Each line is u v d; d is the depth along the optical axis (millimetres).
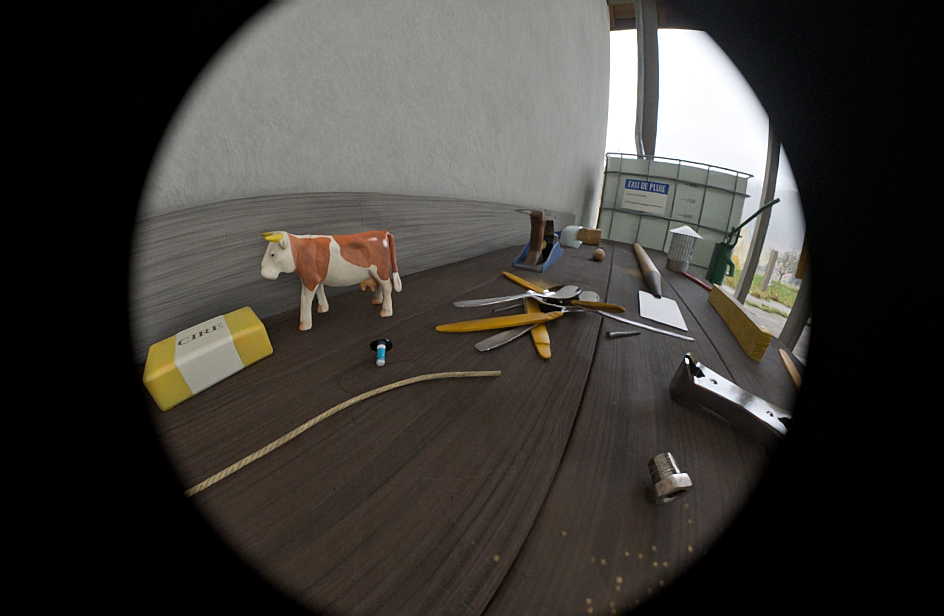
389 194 263
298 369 127
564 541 54
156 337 92
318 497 61
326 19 134
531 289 285
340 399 109
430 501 68
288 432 84
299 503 57
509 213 543
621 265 500
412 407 111
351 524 56
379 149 249
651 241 1254
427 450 89
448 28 252
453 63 288
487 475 79
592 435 96
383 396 116
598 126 1573
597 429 99
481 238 466
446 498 70
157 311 92
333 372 128
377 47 191
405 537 55
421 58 243
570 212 1224
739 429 77
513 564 51
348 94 193
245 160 138
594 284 334
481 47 320
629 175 1226
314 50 143
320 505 59
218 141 113
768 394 92
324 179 208
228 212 130
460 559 50
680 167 1002
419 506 66
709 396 90
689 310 250
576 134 994
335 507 60
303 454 76
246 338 114
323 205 201
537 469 82
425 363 146
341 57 167
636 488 67
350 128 211
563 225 1063
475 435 98
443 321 201
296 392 108
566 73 704
